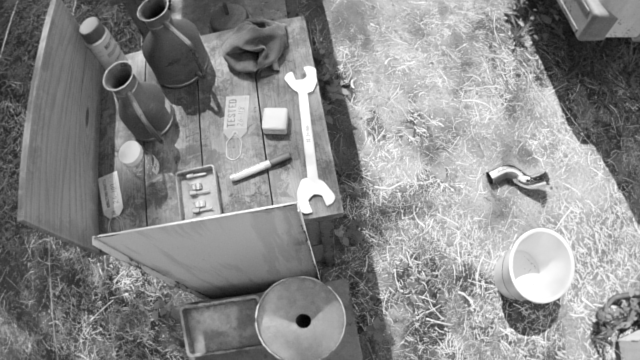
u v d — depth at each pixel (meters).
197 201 0.939
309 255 1.226
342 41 2.085
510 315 1.672
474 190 1.843
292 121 1.008
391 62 2.045
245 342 1.369
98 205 0.949
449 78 2.018
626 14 1.412
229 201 0.950
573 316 1.659
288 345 1.059
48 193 0.727
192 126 1.008
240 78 1.047
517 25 2.132
